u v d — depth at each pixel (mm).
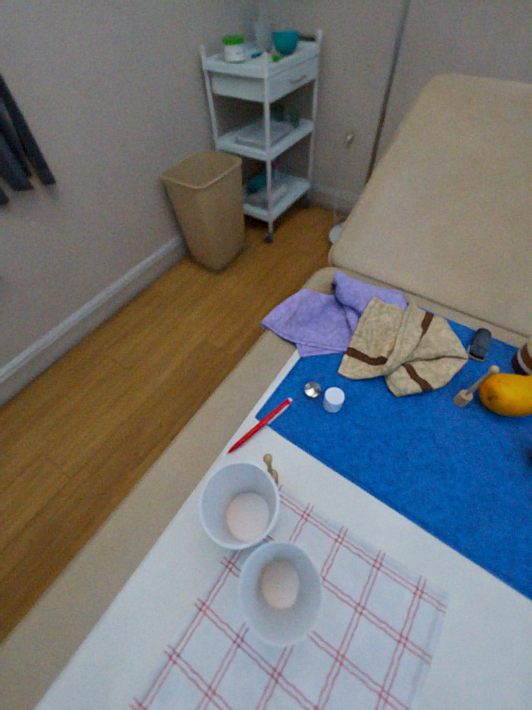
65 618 381
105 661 357
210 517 361
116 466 1161
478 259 663
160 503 454
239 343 1474
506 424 498
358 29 1399
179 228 1759
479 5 1159
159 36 1221
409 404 525
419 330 581
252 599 324
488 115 737
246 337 1493
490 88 753
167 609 383
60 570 977
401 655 350
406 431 498
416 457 474
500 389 472
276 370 579
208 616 377
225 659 354
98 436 1232
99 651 362
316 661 350
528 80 1223
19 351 1309
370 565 400
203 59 1356
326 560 406
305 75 1421
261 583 388
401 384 526
